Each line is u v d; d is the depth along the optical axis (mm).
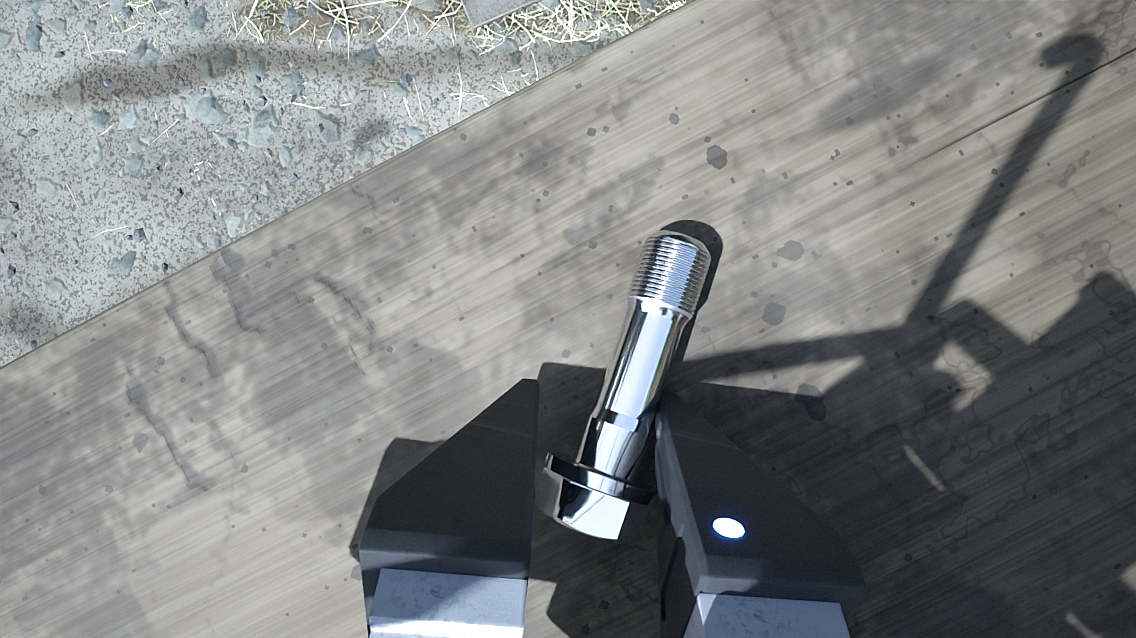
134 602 181
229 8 1033
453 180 180
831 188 175
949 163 174
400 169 181
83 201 1035
